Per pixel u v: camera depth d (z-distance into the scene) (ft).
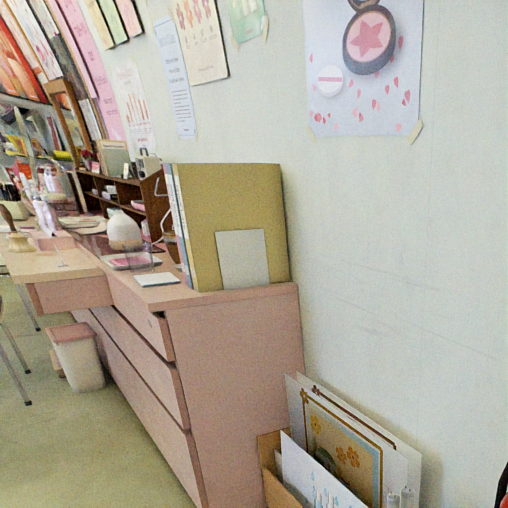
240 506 5.073
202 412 4.384
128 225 5.434
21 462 5.958
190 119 5.234
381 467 3.648
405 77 2.653
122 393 7.694
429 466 3.593
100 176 7.437
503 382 2.752
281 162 3.986
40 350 9.275
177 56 4.985
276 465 5.016
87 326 7.643
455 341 2.966
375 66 2.808
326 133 3.374
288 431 4.944
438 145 2.622
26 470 5.811
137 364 5.358
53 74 9.406
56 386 7.881
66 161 11.369
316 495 4.343
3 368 8.487
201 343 4.115
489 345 2.753
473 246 2.637
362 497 4.061
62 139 11.617
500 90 2.231
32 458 6.039
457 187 2.605
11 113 12.129
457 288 2.822
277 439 4.908
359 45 2.862
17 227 7.632
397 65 2.673
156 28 5.159
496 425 2.900
